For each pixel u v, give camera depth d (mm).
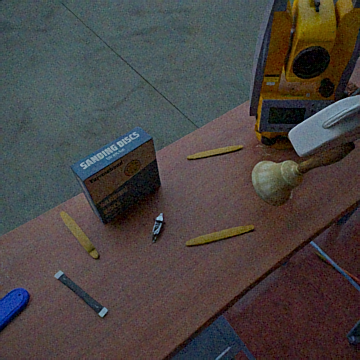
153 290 527
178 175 670
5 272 562
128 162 546
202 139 731
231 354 746
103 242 584
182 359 747
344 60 555
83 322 505
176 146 722
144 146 549
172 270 546
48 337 496
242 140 723
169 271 545
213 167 679
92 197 537
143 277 541
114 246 578
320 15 520
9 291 542
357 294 1556
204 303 511
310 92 612
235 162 684
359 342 1439
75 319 508
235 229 582
